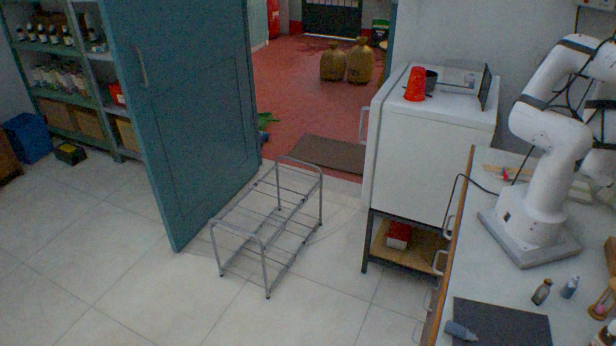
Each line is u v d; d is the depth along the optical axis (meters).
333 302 1.726
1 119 2.614
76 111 2.662
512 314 0.687
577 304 0.701
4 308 1.662
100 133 2.653
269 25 4.916
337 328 1.619
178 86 1.649
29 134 2.597
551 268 0.778
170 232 1.866
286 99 3.511
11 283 1.785
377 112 1.335
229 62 1.953
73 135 2.772
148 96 1.510
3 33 2.454
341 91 3.650
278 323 1.640
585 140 0.664
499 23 1.470
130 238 2.061
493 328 0.665
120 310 1.685
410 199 1.484
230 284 1.811
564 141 0.681
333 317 1.663
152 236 2.074
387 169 1.452
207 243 2.030
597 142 0.777
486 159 1.120
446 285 0.752
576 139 0.668
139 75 1.438
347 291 1.774
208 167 2.017
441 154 1.318
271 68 4.174
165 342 1.562
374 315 1.669
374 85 3.765
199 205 2.021
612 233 0.857
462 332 0.639
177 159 1.773
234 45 1.954
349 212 2.226
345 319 1.654
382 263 1.758
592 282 0.742
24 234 2.076
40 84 2.706
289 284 1.809
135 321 1.640
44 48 2.334
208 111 1.897
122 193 2.386
